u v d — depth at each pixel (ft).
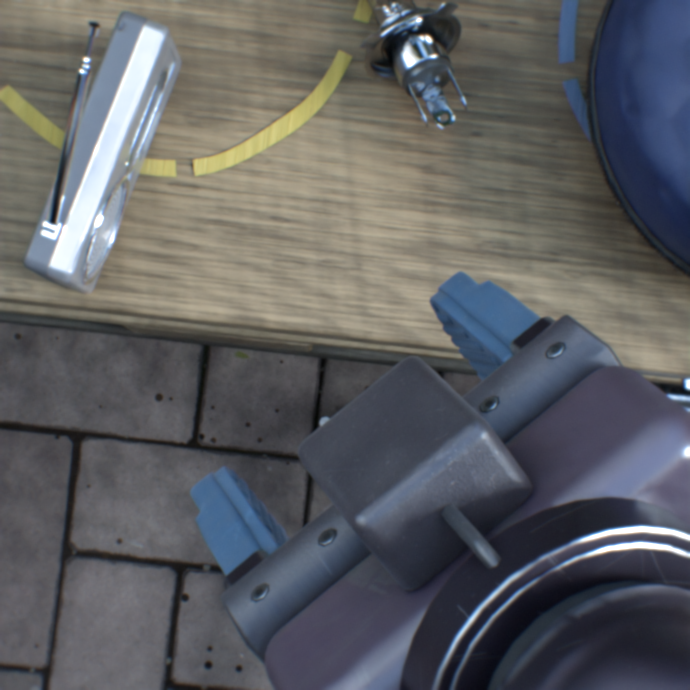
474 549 1.002
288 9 2.383
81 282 2.243
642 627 0.942
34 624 4.929
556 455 1.077
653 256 2.360
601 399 1.093
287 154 2.369
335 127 2.372
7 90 2.372
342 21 2.382
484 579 0.993
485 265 2.359
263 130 2.368
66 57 2.378
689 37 2.122
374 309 2.355
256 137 2.368
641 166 2.132
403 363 1.117
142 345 4.987
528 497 1.063
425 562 1.049
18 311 4.046
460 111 2.374
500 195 2.366
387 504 1.025
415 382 1.094
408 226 2.363
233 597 1.159
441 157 2.369
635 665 0.918
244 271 2.358
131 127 2.182
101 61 2.175
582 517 1.008
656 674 0.910
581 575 0.996
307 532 1.166
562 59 2.375
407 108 2.374
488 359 1.270
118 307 2.355
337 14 2.383
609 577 1.004
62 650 4.925
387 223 2.363
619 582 1.007
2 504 4.955
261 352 4.980
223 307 2.355
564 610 0.991
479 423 1.032
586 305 2.355
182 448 4.970
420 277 2.358
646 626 0.943
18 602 4.933
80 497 4.955
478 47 2.380
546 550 0.986
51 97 2.375
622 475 1.042
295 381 4.974
